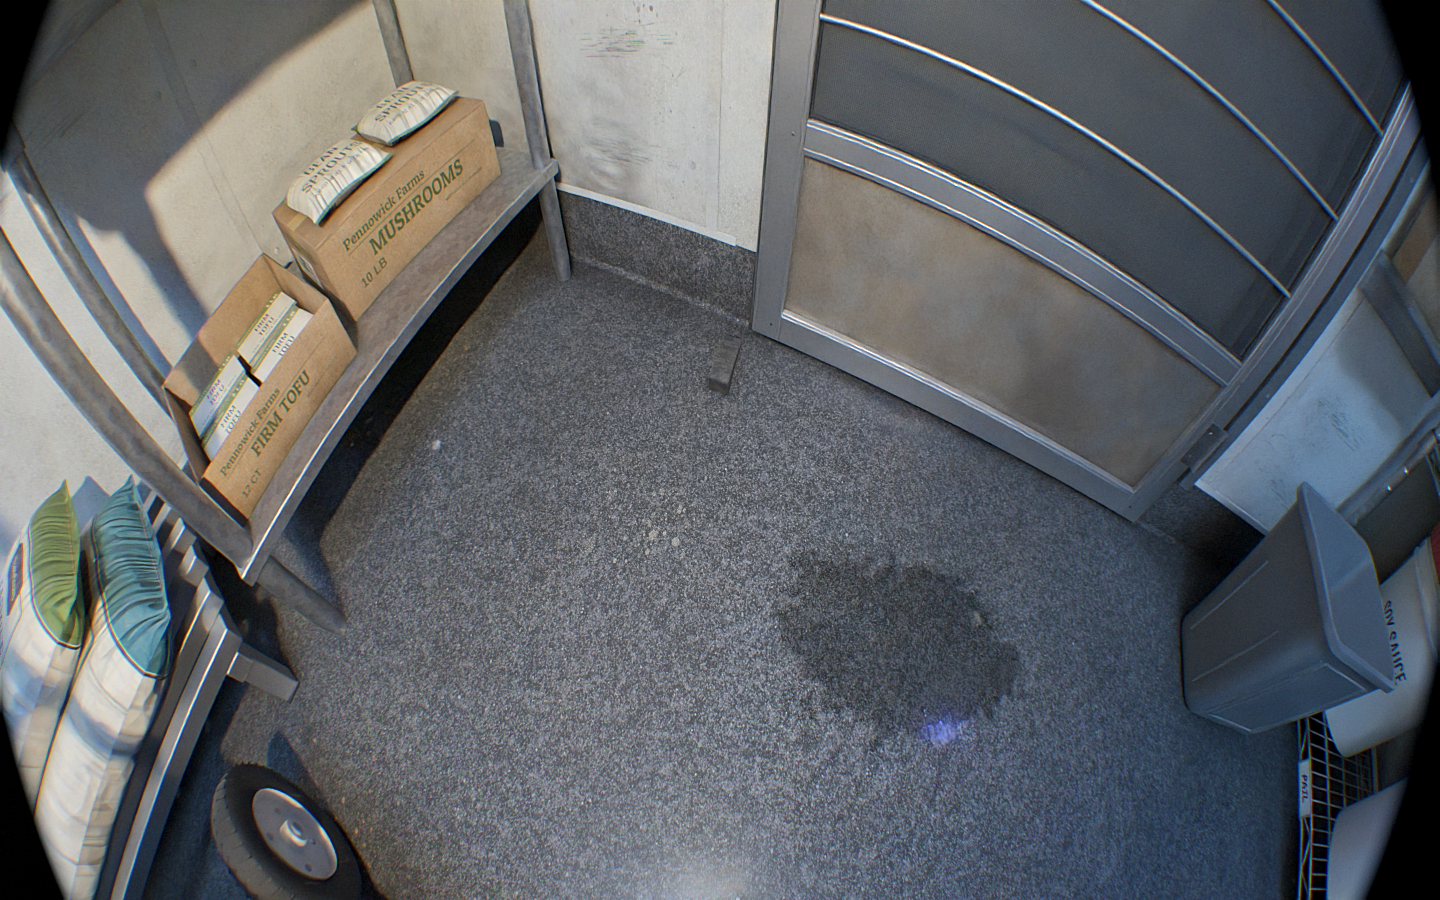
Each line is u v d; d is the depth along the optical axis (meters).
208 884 0.359
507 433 0.853
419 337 0.978
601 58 0.743
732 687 0.650
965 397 0.819
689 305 1.027
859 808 0.563
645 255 1.012
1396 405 0.242
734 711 0.633
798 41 0.566
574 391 0.905
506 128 0.942
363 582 0.689
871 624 0.695
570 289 1.050
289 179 0.727
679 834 0.548
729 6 0.602
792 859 0.532
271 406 0.479
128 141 0.340
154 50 0.331
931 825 0.543
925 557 0.750
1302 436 0.432
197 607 0.429
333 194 0.563
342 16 0.701
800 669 0.663
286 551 0.698
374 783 0.531
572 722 0.615
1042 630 0.677
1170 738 0.547
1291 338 0.365
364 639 0.640
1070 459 0.763
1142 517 0.765
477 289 1.055
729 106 0.714
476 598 0.696
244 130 0.582
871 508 0.795
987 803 0.550
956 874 0.504
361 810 0.507
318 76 0.706
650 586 0.722
